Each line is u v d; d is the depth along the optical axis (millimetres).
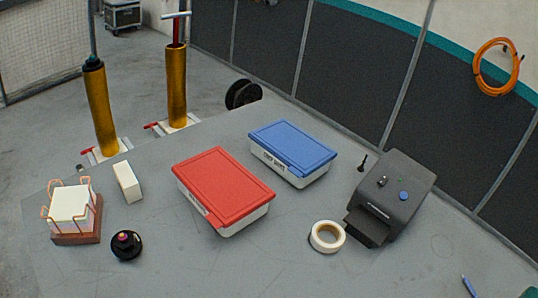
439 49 1492
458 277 403
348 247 451
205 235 436
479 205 1608
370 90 2000
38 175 1451
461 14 1280
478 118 1454
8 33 1675
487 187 1530
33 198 406
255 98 2290
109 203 447
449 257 441
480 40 1258
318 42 2160
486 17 1163
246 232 453
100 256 362
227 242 432
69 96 2267
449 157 1705
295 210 504
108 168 513
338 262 425
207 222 457
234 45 2905
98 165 514
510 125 1288
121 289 330
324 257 431
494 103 1334
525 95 1145
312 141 592
